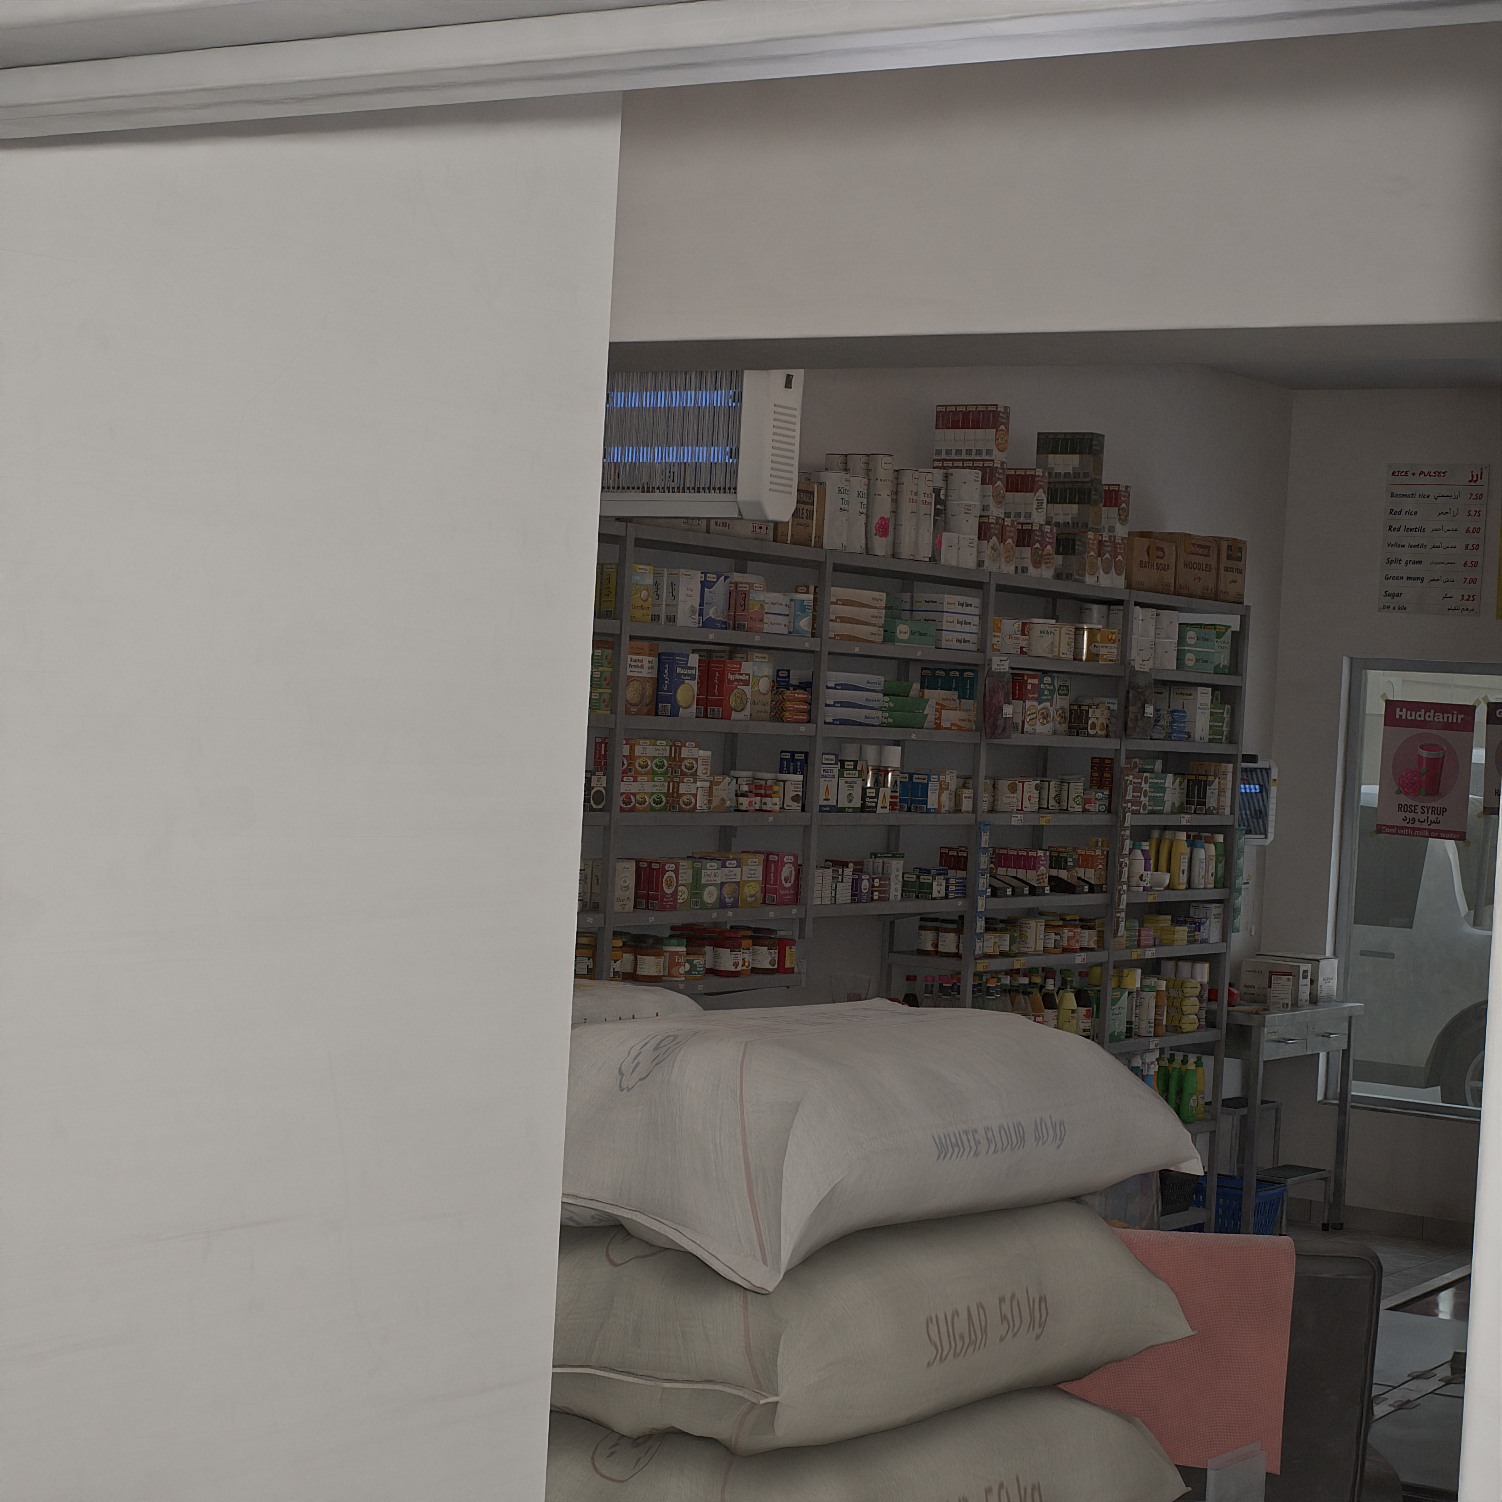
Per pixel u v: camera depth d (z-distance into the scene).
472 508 1.867
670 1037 3.025
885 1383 2.931
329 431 1.760
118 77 1.083
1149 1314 3.395
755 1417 2.823
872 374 9.518
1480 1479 0.748
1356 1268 3.662
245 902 1.725
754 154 4.067
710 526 8.350
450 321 1.841
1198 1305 3.631
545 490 1.924
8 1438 1.602
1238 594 11.024
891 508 9.210
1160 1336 3.425
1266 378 11.658
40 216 1.574
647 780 8.195
